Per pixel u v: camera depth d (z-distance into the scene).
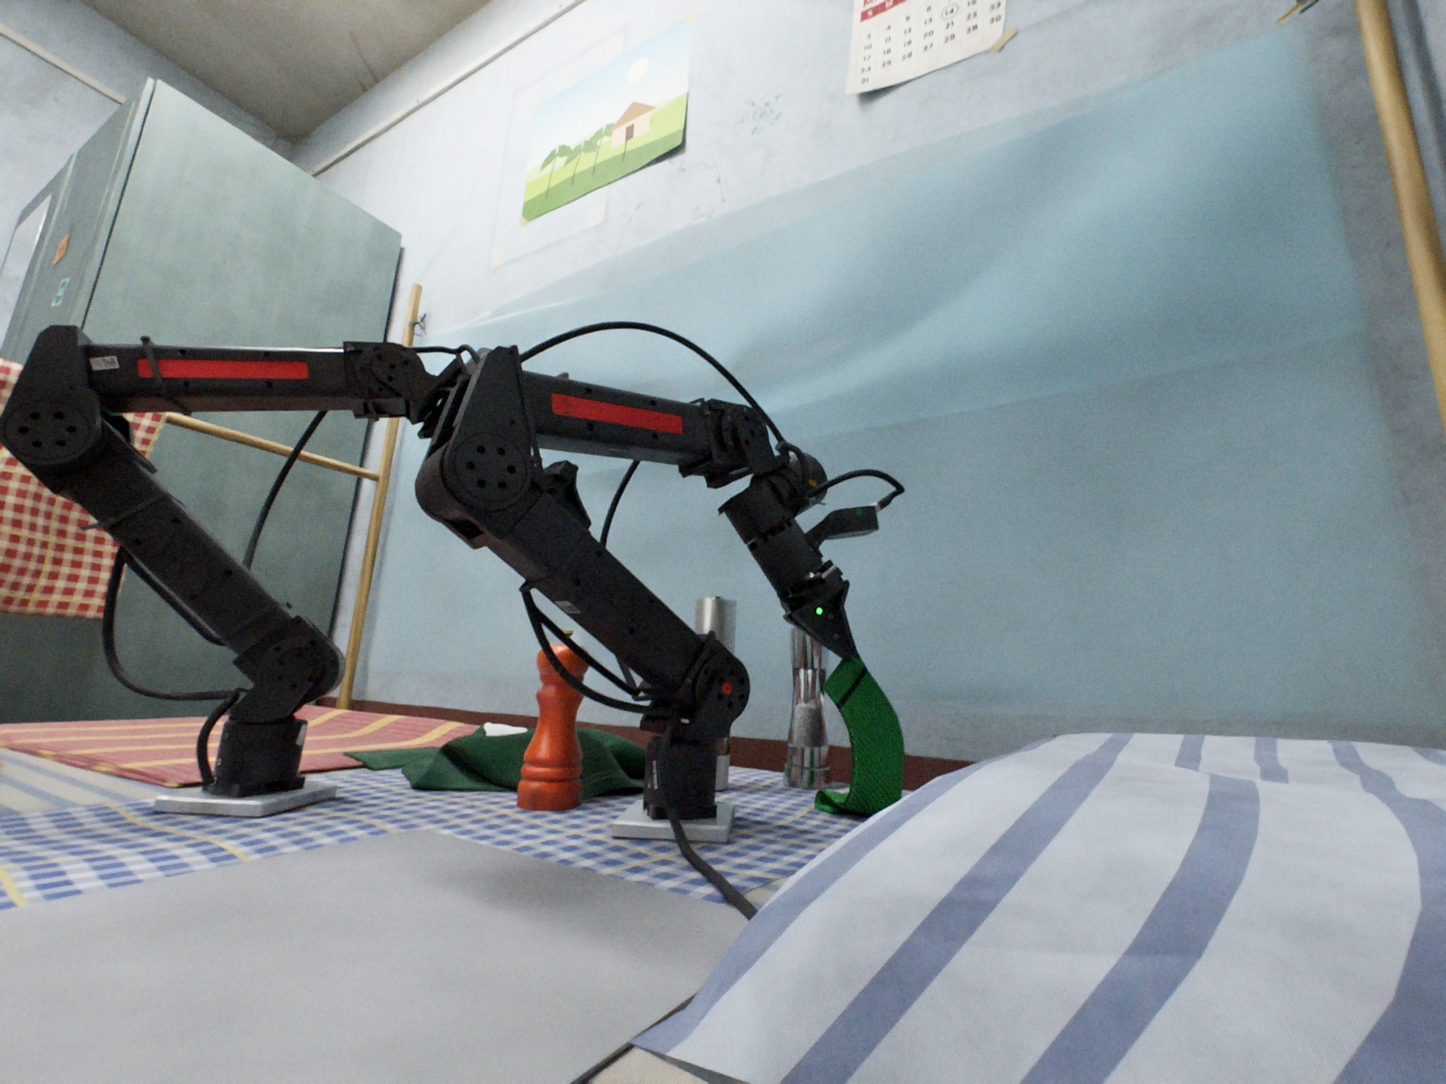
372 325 1.730
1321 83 0.776
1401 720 0.626
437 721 1.040
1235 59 0.831
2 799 0.534
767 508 0.613
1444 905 0.125
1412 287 0.692
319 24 1.997
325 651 0.569
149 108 1.347
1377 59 0.709
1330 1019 0.114
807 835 0.523
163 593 0.568
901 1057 0.137
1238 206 0.793
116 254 1.282
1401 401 0.677
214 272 1.424
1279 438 0.722
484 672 1.296
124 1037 0.210
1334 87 0.769
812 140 1.162
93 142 1.484
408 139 1.984
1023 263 0.915
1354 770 0.344
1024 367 0.883
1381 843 0.148
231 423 1.431
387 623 1.498
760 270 1.158
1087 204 0.887
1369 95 0.749
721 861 0.441
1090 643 0.772
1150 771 0.214
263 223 1.517
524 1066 0.204
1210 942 0.129
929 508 0.907
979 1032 0.134
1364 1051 0.110
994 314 0.920
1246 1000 0.120
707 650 0.540
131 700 1.253
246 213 1.487
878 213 1.057
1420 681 0.625
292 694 0.546
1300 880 0.137
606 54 1.547
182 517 0.543
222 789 0.524
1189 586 0.735
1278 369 0.737
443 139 1.870
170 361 0.558
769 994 0.156
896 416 0.963
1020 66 0.984
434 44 2.036
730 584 1.047
